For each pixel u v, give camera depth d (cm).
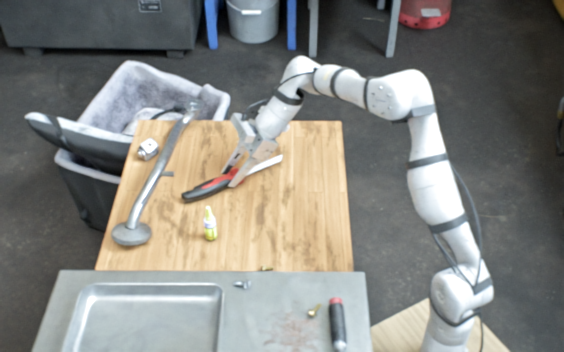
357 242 238.8
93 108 241.2
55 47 321.3
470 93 305.6
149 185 158.7
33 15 309.4
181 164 178.0
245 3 321.2
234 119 162.1
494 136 282.9
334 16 357.1
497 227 244.4
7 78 313.5
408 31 345.6
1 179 263.1
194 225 161.7
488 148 277.1
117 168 216.6
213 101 252.6
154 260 153.6
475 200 254.7
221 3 359.7
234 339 117.5
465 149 276.7
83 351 114.5
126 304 121.5
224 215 164.1
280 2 368.2
